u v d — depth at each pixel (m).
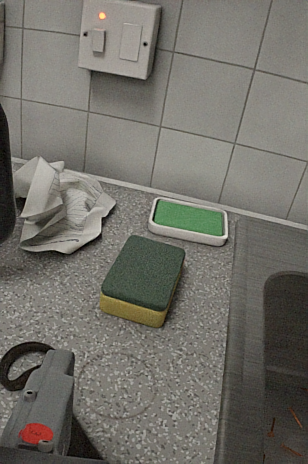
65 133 0.570
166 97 0.515
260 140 0.524
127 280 0.394
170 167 0.571
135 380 0.342
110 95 0.527
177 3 0.447
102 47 0.454
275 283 0.494
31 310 0.385
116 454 0.285
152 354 0.367
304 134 0.507
